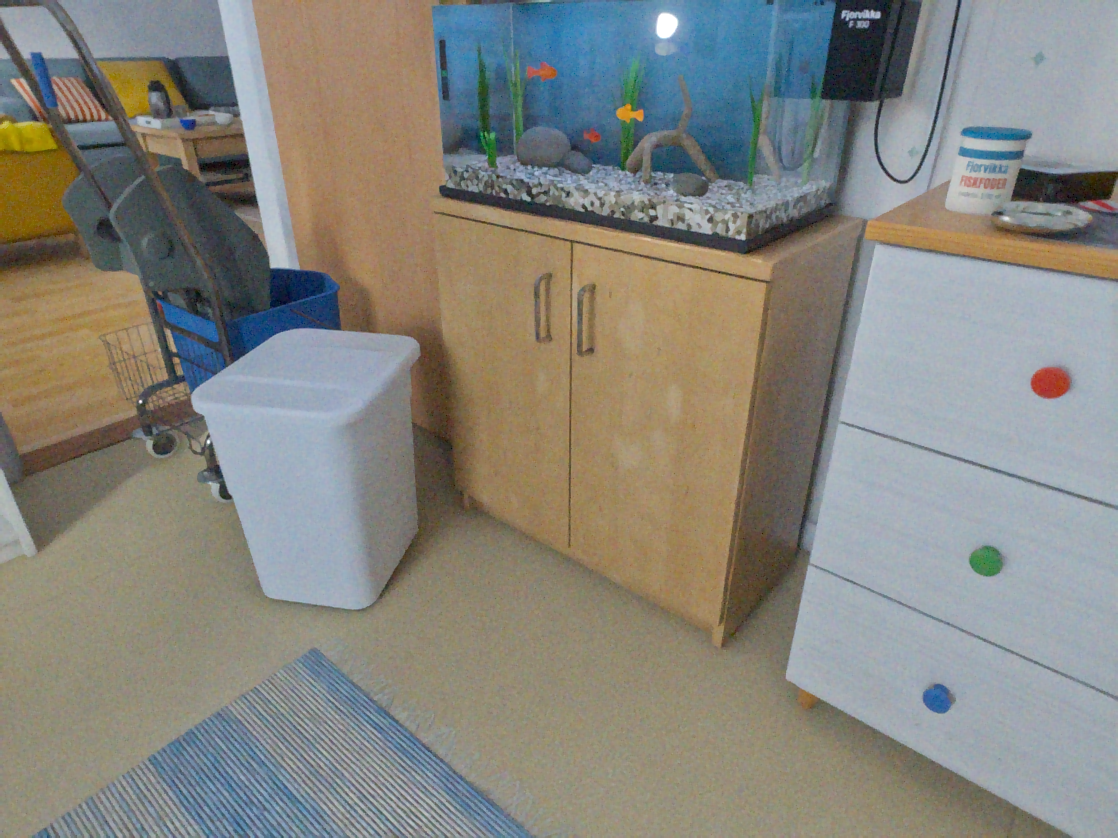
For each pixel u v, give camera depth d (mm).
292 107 1834
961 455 799
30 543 1457
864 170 1160
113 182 1495
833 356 1241
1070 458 730
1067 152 986
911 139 1101
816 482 1426
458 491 1677
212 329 1541
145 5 5317
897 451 845
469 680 1185
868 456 871
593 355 1162
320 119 1761
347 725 1102
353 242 1851
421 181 1561
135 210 1348
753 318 951
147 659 1225
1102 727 808
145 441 1882
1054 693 829
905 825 971
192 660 1223
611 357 1139
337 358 1272
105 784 1022
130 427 1940
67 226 3261
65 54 5040
